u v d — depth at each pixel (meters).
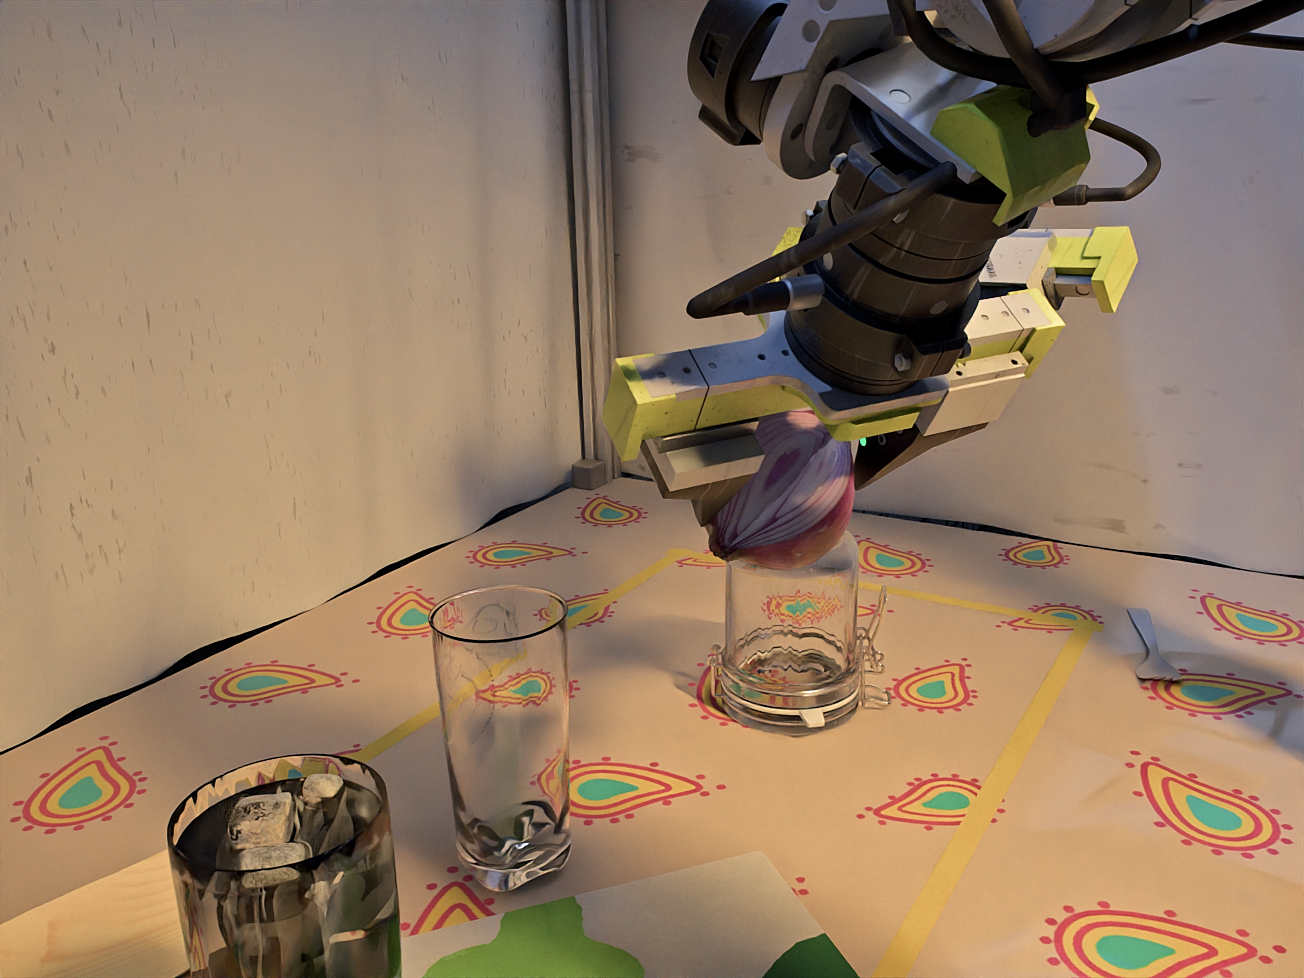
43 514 0.777
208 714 0.804
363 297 0.995
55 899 0.581
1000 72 0.332
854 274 0.377
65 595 0.799
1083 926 0.573
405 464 1.074
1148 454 1.039
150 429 0.834
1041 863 0.623
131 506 0.825
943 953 0.557
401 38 0.999
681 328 1.252
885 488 1.180
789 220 1.149
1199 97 0.945
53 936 0.571
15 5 0.716
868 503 1.192
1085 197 0.554
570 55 1.180
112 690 0.836
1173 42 0.321
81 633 0.813
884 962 0.552
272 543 0.941
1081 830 0.651
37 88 0.733
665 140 1.199
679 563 1.062
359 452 1.012
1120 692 0.805
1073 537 1.089
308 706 0.812
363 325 0.999
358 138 0.964
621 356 1.303
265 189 0.886
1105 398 1.042
